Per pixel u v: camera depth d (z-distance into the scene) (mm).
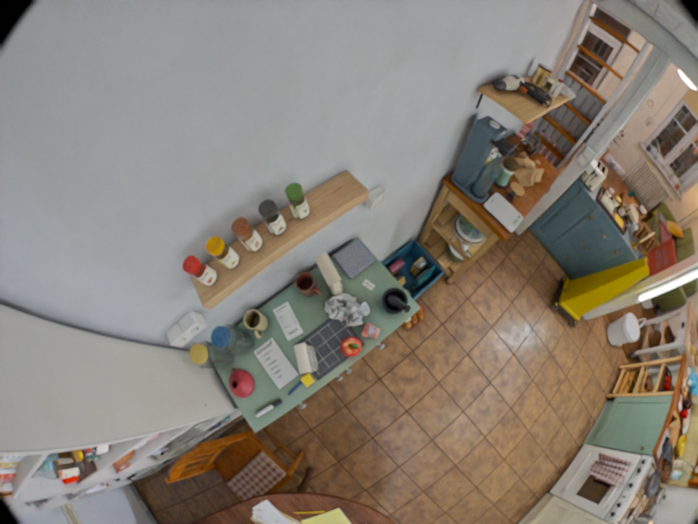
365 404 1613
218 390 831
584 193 1351
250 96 334
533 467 1309
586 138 1250
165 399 514
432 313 1858
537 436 1420
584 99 1030
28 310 189
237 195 500
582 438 1333
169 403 519
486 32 467
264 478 1029
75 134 151
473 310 1859
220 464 1047
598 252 1472
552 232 1868
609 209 1227
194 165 364
